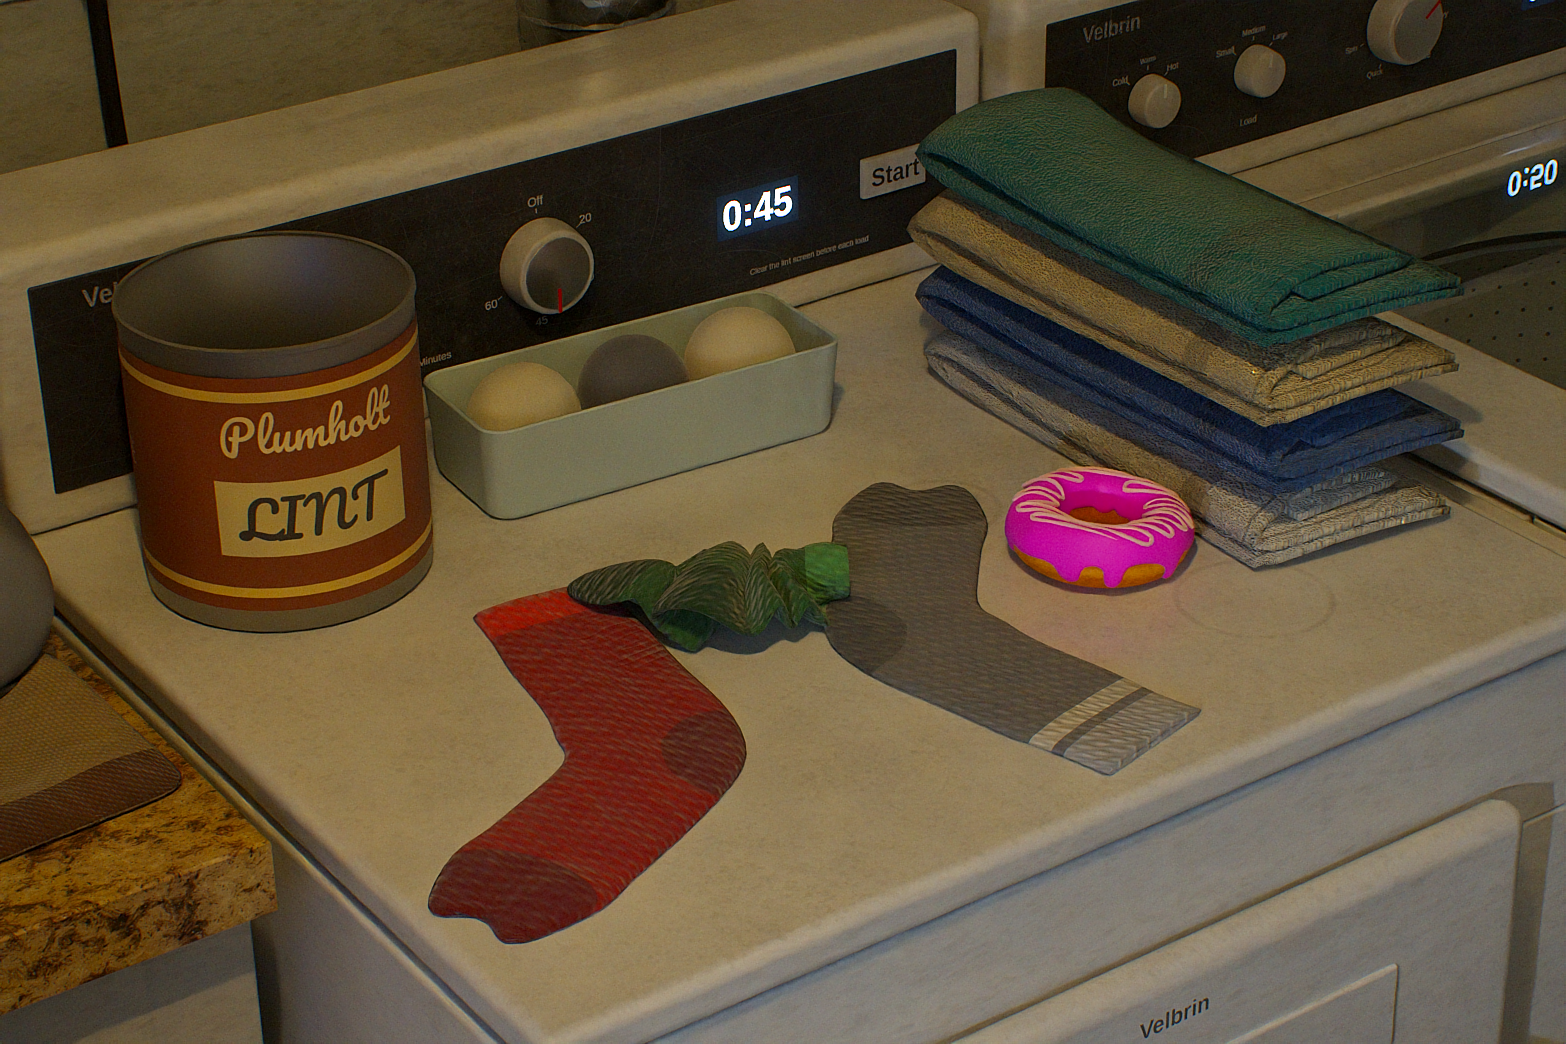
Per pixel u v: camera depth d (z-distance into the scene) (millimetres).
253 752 1607
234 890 1536
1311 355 1728
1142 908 1604
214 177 1831
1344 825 1675
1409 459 1916
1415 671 1661
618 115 1932
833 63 2012
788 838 1531
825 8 2076
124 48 2004
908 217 2094
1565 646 1720
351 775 1586
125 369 1687
